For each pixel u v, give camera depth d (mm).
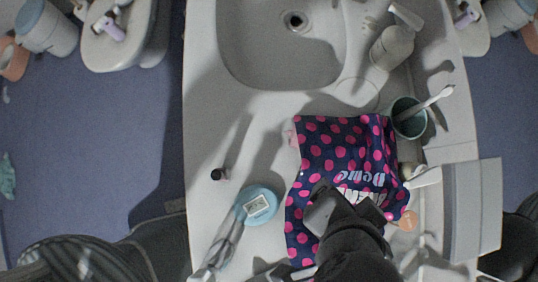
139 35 1009
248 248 523
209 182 537
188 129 548
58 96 1443
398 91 556
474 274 332
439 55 434
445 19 391
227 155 542
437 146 474
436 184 480
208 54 564
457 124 403
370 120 524
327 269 185
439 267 445
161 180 1389
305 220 294
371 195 506
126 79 1449
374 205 294
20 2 1117
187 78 559
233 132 547
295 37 703
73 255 422
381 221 285
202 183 536
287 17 708
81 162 1398
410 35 435
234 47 684
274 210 508
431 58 463
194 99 554
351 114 550
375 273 166
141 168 1395
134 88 1443
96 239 459
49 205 1367
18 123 1426
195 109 552
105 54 999
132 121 1422
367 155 510
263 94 555
